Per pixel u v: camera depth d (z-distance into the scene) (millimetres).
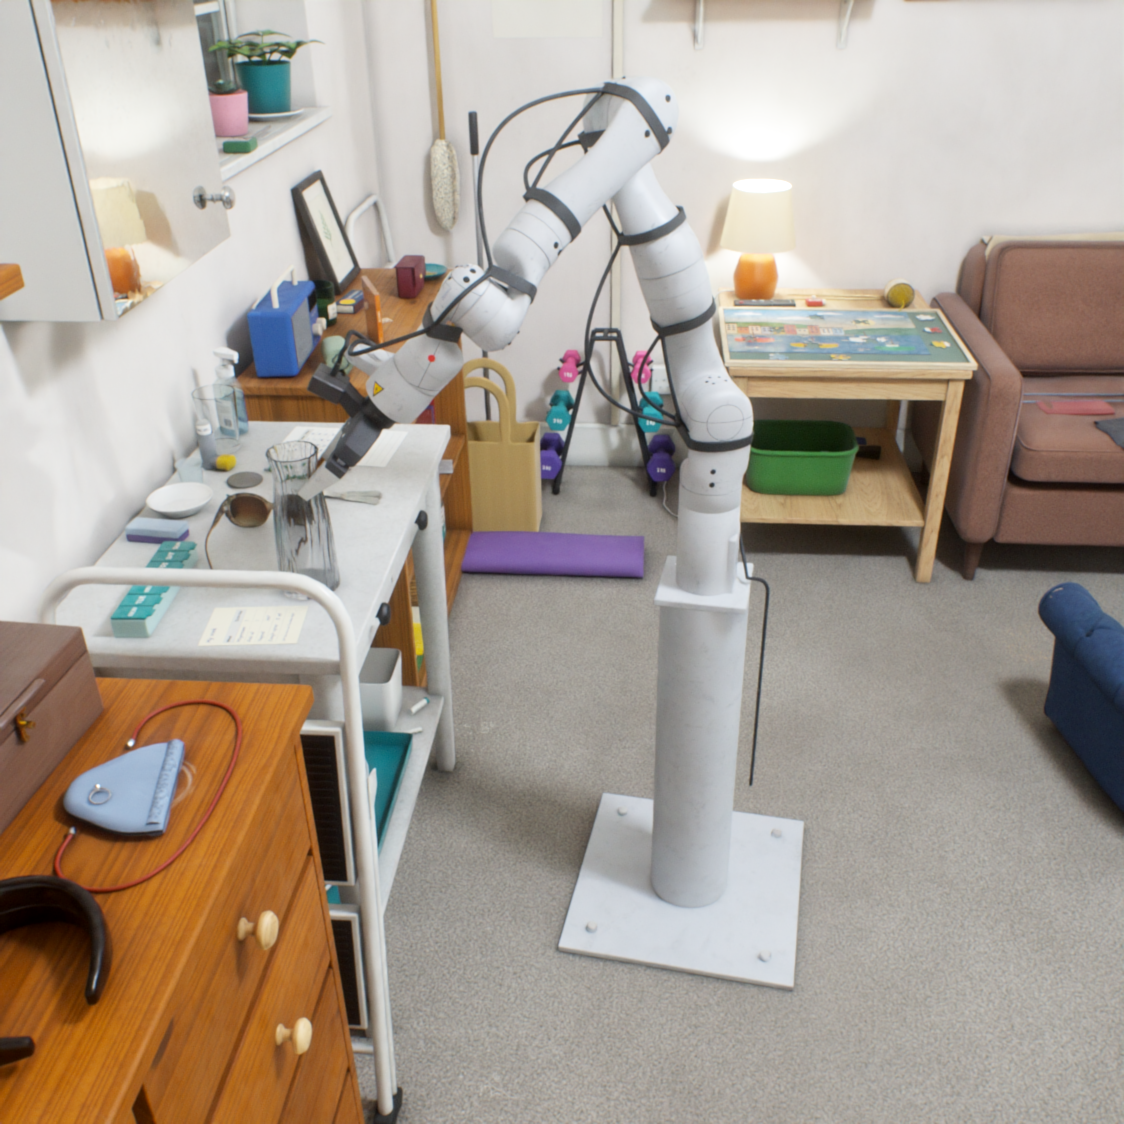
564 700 2573
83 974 861
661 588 1736
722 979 1895
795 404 3531
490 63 3104
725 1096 1707
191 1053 934
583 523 3320
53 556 1543
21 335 1451
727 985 1884
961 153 3127
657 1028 1813
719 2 2986
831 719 2500
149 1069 855
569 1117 1681
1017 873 2094
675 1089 1719
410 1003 1861
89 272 1361
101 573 1351
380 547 1645
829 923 1997
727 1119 1675
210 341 2067
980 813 2234
